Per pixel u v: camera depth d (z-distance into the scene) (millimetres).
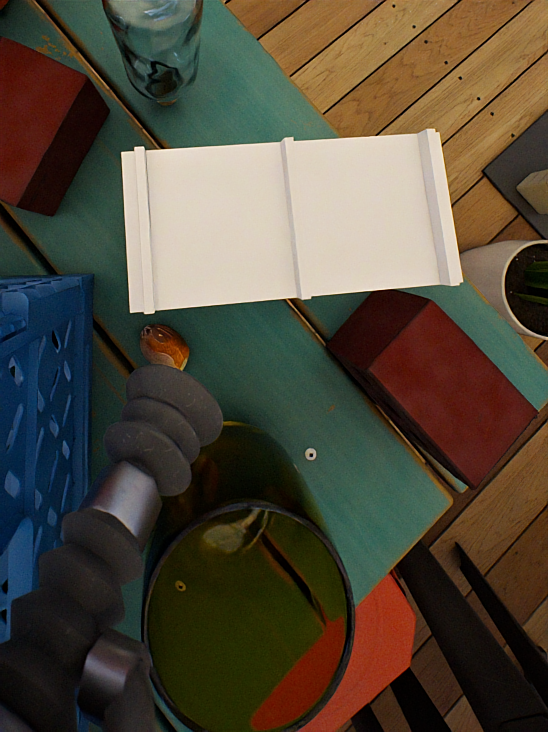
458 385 179
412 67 1064
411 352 179
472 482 174
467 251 971
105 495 65
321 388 225
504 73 1078
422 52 1071
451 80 1066
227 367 223
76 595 54
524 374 233
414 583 671
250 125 243
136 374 87
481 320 235
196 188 123
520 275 822
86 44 243
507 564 914
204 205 122
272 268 121
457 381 179
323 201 125
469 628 595
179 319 225
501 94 1070
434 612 622
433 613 621
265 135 242
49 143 182
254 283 120
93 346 220
